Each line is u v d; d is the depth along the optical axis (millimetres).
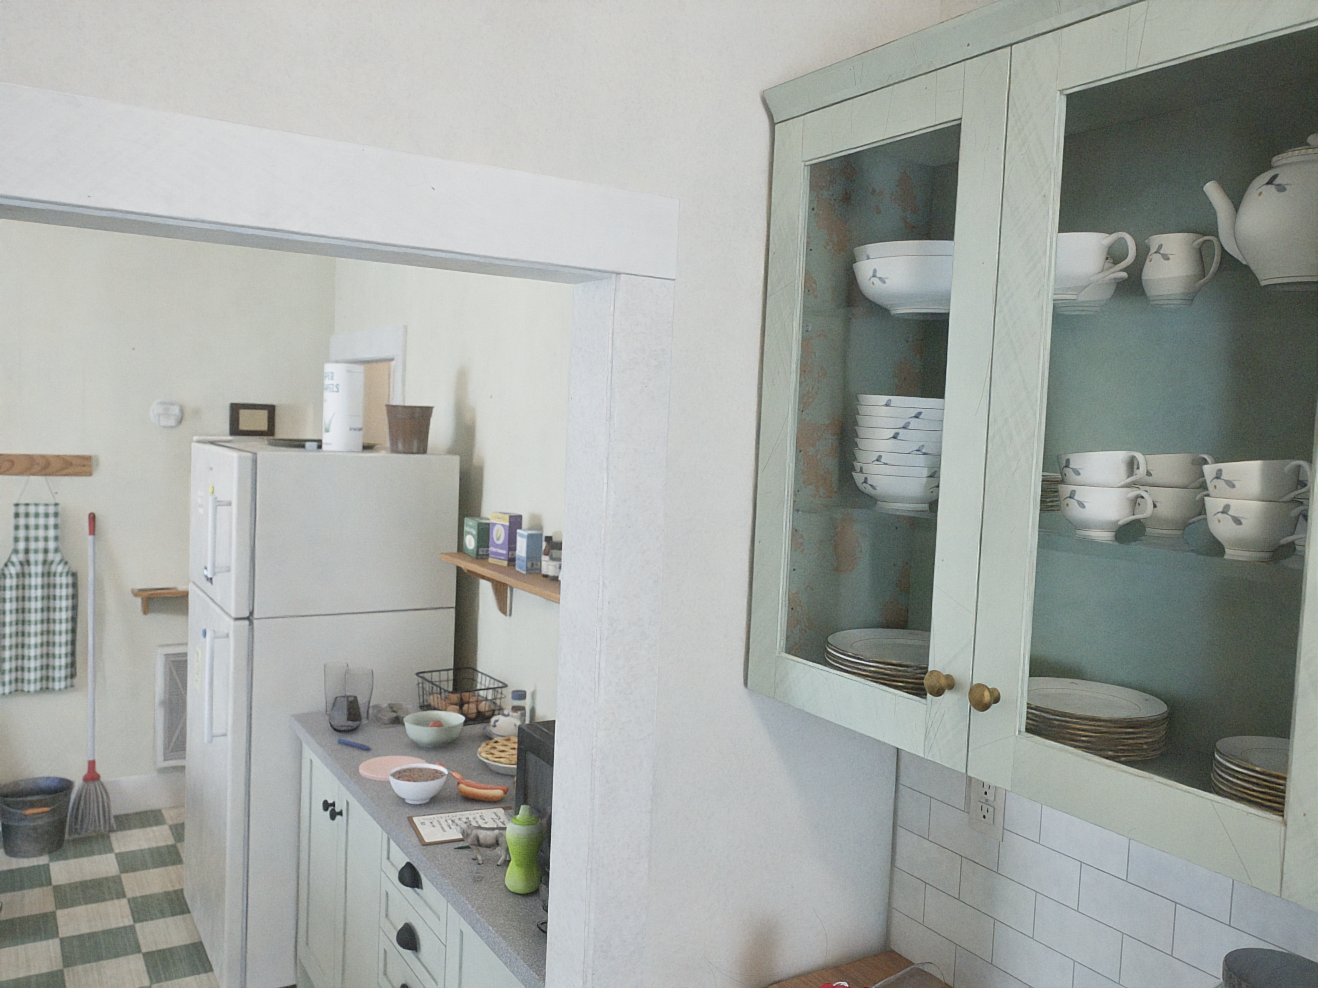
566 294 3094
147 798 4861
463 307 3762
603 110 1559
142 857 4368
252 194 1300
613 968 1657
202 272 4831
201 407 4871
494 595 3379
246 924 3317
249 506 3218
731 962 1800
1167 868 1505
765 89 1704
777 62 1712
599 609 1618
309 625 3335
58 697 4659
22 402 4508
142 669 4824
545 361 3208
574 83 1532
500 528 3195
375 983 2683
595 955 1638
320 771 3162
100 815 4571
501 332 3483
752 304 1722
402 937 2446
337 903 2974
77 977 3448
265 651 3272
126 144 1226
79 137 1201
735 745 1770
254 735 3273
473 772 2826
